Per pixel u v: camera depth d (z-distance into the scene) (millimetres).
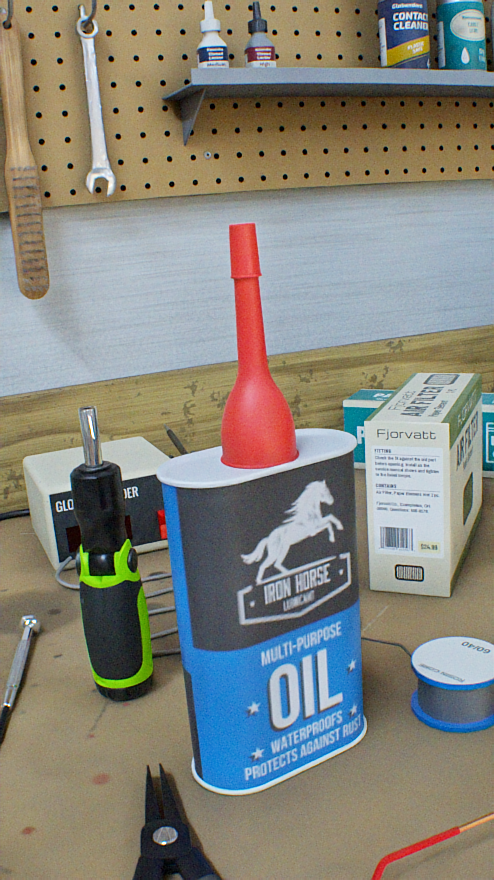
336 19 865
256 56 784
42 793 422
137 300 876
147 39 795
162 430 898
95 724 481
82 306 855
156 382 883
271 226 914
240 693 396
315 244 939
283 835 381
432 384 685
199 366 908
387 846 367
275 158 875
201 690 401
